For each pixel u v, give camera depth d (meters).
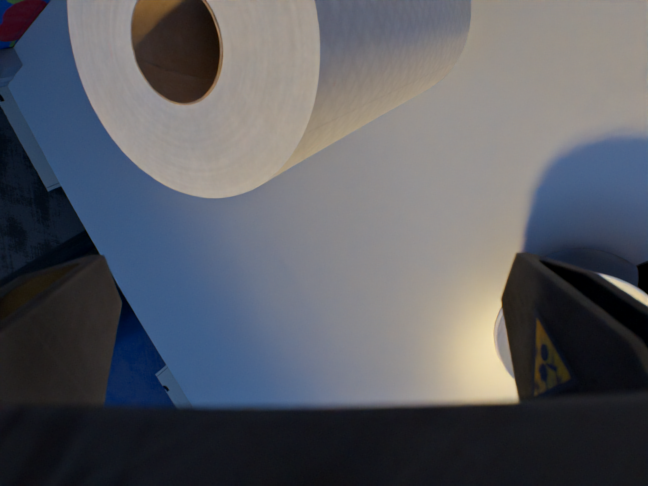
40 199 0.825
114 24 0.182
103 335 0.094
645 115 0.306
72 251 0.863
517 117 0.346
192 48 0.210
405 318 0.472
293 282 0.519
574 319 0.074
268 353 0.591
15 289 0.080
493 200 0.381
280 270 0.520
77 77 0.536
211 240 0.549
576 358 0.073
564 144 0.339
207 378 0.678
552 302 0.082
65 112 0.572
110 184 0.590
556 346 0.079
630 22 0.287
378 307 0.481
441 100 0.366
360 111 0.210
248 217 0.508
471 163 0.376
